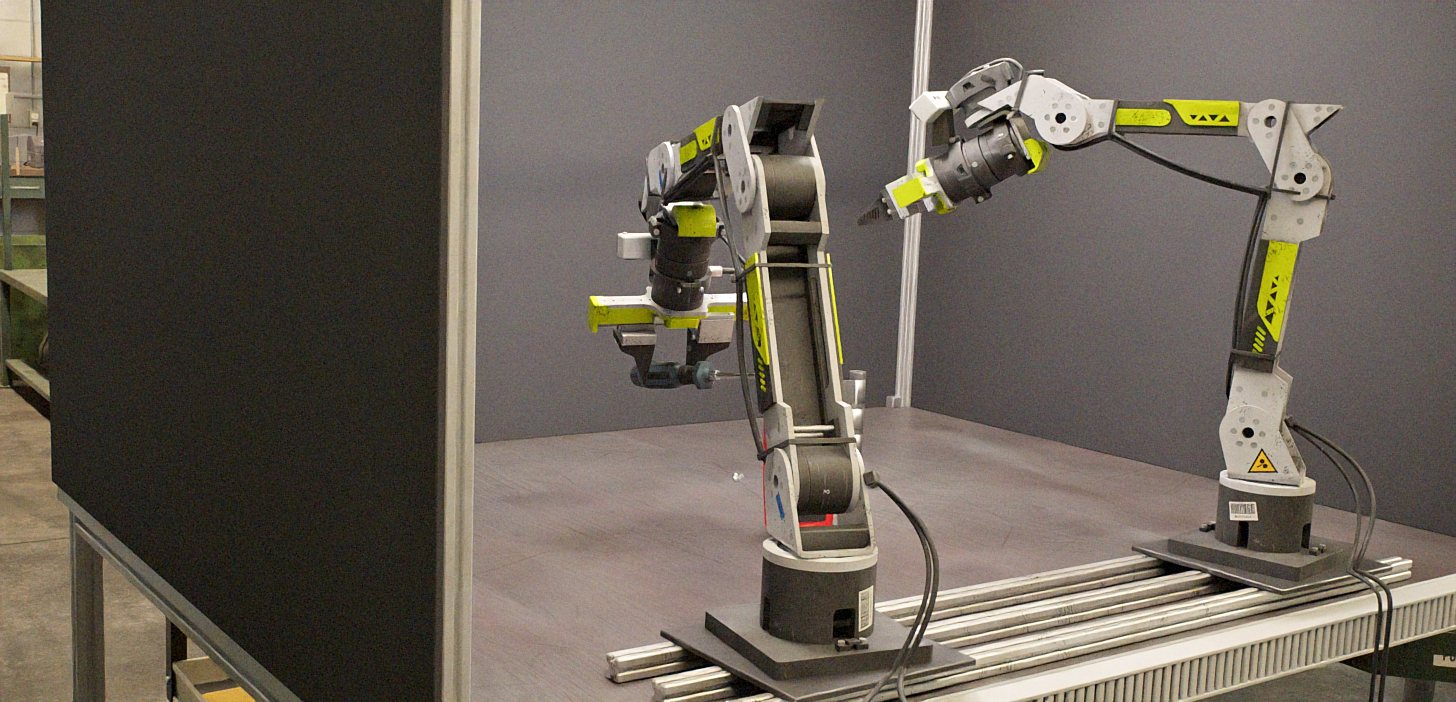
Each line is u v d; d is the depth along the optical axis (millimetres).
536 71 2158
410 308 982
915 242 2586
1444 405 1853
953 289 2529
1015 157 1659
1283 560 1552
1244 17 2052
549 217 2202
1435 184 1848
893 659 1234
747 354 2438
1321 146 1969
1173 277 2168
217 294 1302
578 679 1256
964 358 2516
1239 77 2063
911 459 2188
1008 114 1664
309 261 1123
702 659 1294
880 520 1826
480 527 1724
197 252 1341
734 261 1352
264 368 1215
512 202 2165
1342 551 1603
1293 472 1572
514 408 2212
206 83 1297
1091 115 1620
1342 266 1954
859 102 2497
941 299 2553
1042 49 2345
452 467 969
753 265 1316
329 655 1131
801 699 1160
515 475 1990
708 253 1619
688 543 1689
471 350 965
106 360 1617
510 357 2197
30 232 9205
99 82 1582
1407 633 1589
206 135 1304
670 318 1631
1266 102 1543
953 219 2520
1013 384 2430
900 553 1681
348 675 1102
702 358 1690
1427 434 1873
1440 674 2335
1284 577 1538
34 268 7015
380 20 997
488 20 2106
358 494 1069
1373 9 1901
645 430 2327
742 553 1657
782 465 1259
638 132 2267
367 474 1054
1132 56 2206
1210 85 2101
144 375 1500
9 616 3753
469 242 954
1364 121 1919
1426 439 1874
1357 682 3647
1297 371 2014
